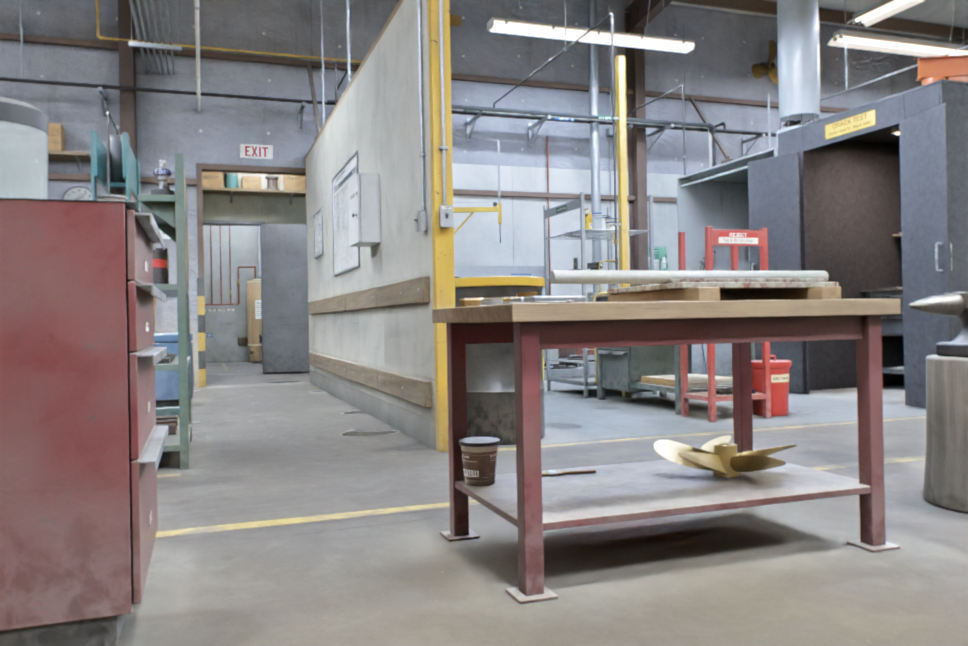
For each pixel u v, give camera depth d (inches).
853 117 243.06
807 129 261.48
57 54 325.24
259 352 547.79
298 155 356.92
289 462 153.34
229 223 423.98
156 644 67.05
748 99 438.83
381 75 206.61
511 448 164.64
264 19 352.61
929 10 448.98
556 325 78.06
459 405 97.73
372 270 222.00
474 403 169.69
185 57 341.52
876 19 359.90
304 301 428.92
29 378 64.33
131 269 67.41
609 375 251.71
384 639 67.08
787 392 209.58
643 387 233.88
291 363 428.26
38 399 64.53
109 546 66.18
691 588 78.18
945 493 107.66
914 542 92.45
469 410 170.27
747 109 438.38
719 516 105.91
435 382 163.55
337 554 91.90
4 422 63.72
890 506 109.72
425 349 170.47
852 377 284.24
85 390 65.67
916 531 97.05
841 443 163.34
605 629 68.31
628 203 412.79
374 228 210.18
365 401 234.98
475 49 385.65
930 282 212.47
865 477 90.86
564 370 350.85
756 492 88.17
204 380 342.54
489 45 387.92
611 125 406.65
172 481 136.97
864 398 90.78
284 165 354.94
